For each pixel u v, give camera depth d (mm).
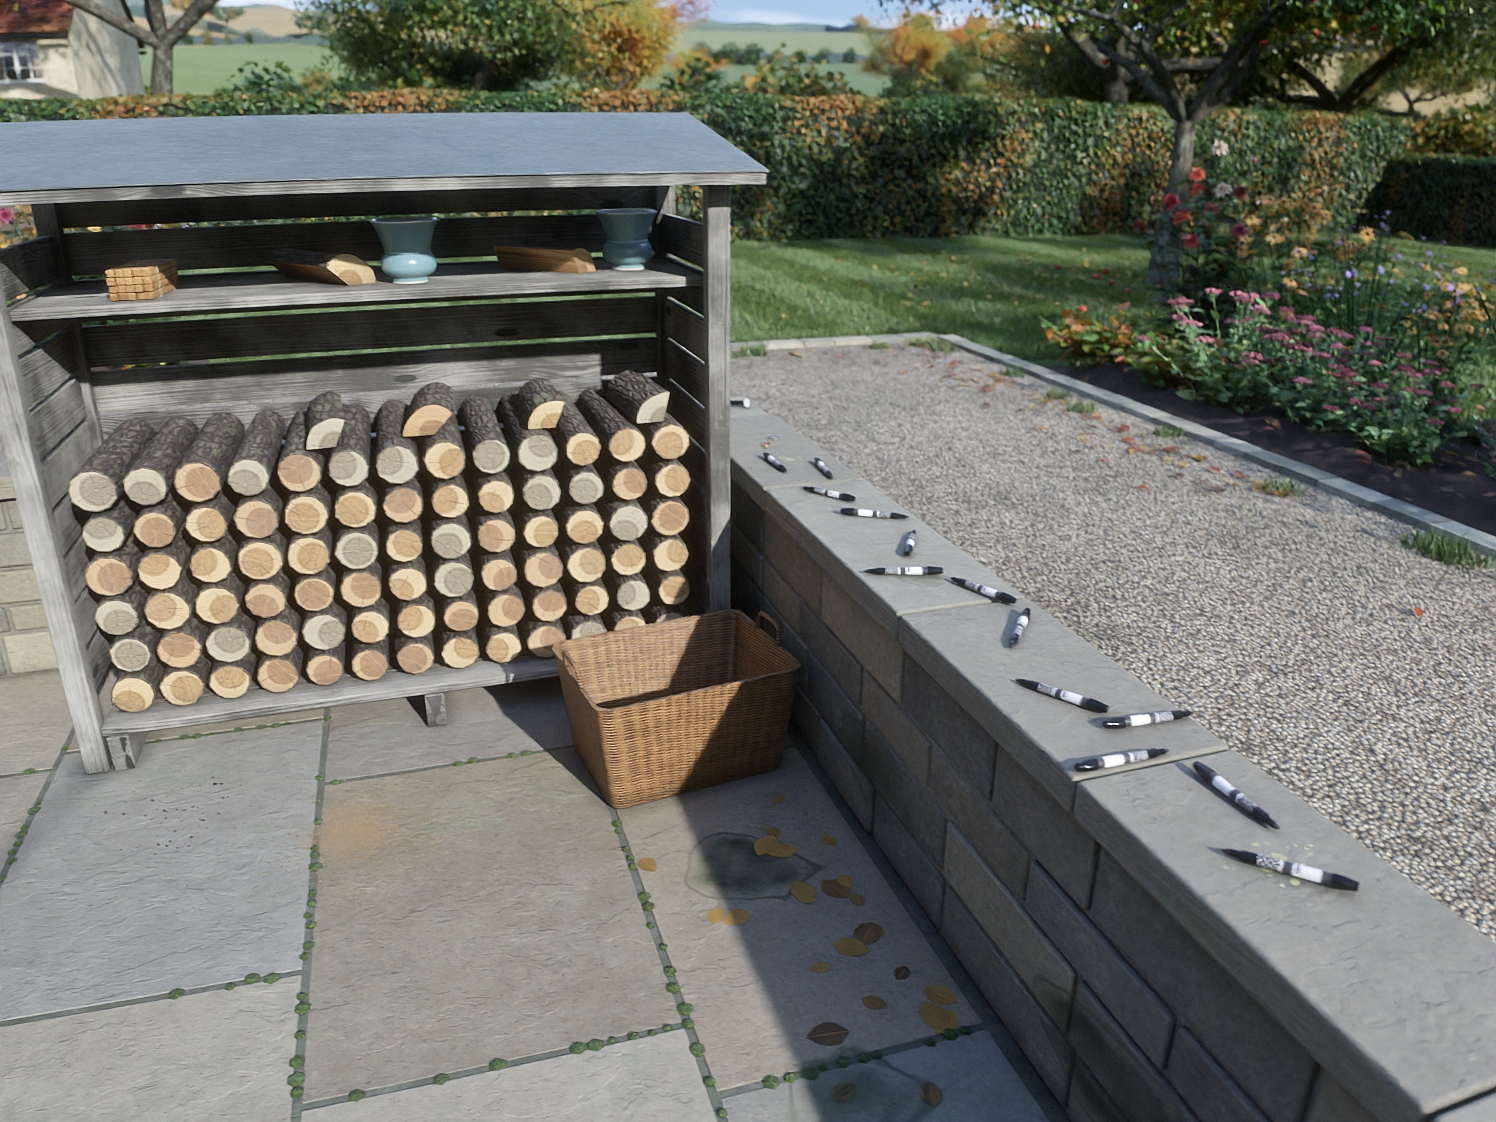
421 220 2430
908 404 5237
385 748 2484
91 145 2164
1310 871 1174
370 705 2671
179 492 2271
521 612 2610
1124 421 4959
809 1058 1646
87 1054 1623
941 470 4216
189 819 2210
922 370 5992
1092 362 5841
